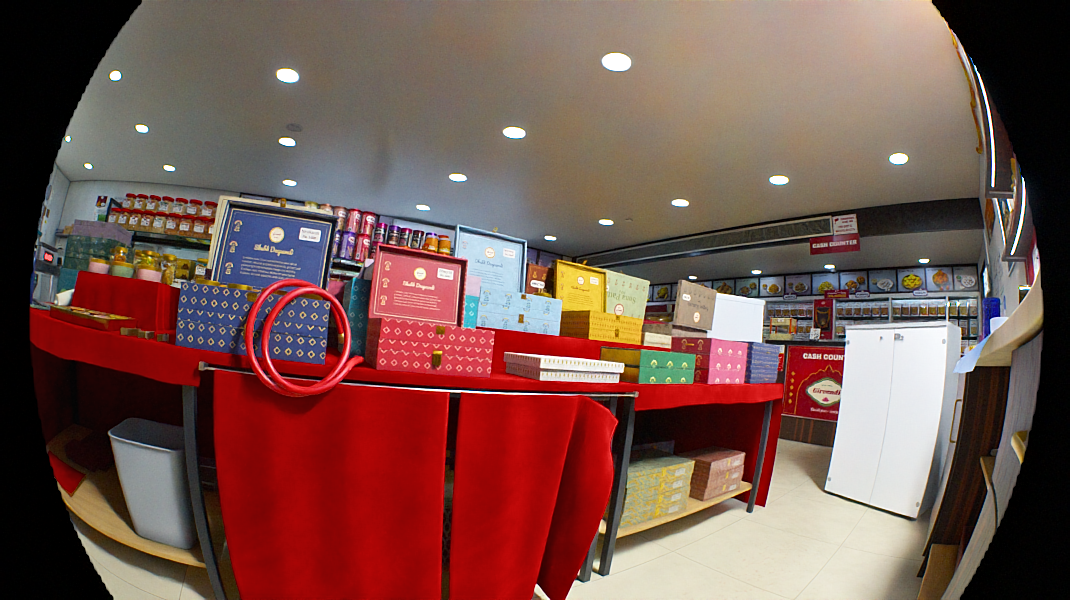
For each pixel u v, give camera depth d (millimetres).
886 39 1116
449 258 1189
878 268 4268
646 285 2256
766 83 2027
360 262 2410
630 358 1306
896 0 750
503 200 5157
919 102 1430
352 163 4075
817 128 2317
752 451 1962
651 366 1293
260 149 3510
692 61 2028
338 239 2350
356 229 2498
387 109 2944
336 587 735
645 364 1278
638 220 5362
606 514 1429
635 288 2215
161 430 753
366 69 2346
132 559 518
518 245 1868
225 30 1528
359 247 2414
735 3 1428
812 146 2585
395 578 823
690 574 1236
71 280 707
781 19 1416
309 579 706
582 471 1061
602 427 1098
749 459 1971
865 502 1626
